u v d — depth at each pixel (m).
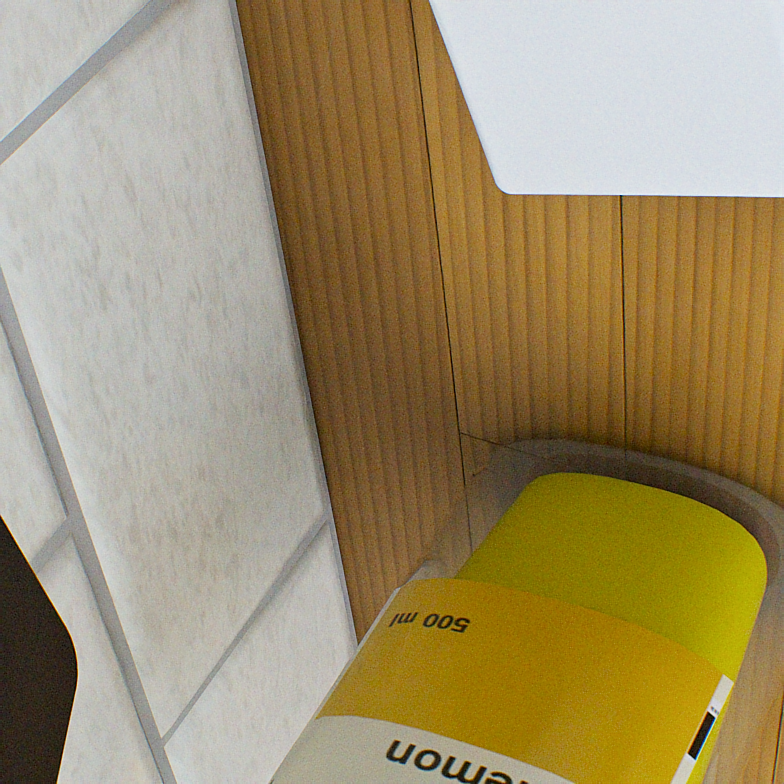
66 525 0.314
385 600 0.430
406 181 0.328
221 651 0.378
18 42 0.263
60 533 0.313
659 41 0.240
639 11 0.238
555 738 0.294
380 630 0.329
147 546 0.338
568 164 0.264
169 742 0.371
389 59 0.310
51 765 0.114
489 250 0.330
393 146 0.324
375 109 0.320
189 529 0.351
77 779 0.337
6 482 0.290
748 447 0.329
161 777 0.371
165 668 0.357
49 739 0.115
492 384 0.355
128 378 0.316
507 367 0.349
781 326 0.305
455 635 0.317
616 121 0.254
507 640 0.312
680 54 0.239
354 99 0.321
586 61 0.249
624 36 0.242
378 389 0.375
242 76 0.325
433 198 0.328
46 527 0.304
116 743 0.347
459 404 0.365
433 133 0.316
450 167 0.320
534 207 0.316
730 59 0.236
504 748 0.294
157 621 0.349
